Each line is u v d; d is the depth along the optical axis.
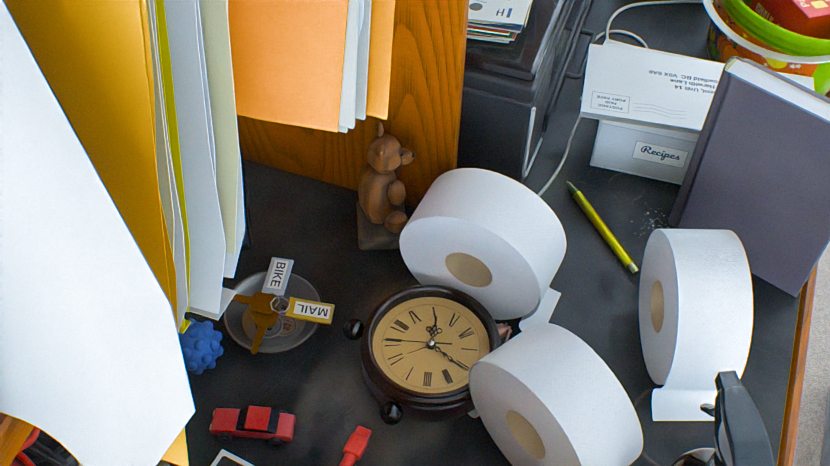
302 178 1.075
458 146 1.021
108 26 0.210
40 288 0.268
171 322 0.221
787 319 0.974
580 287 0.993
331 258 1.010
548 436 0.781
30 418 0.317
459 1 0.816
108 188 0.241
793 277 0.973
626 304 0.982
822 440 1.714
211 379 0.923
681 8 1.259
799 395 0.924
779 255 0.965
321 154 1.035
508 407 0.817
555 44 0.982
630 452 0.790
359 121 0.974
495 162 1.020
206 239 0.316
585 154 1.103
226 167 0.307
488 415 0.862
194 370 0.910
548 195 1.066
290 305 0.943
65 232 0.242
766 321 0.972
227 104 0.290
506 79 0.933
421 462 0.876
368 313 0.971
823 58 1.049
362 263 1.007
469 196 0.881
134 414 0.266
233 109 0.290
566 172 1.086
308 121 0.391
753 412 0.683
